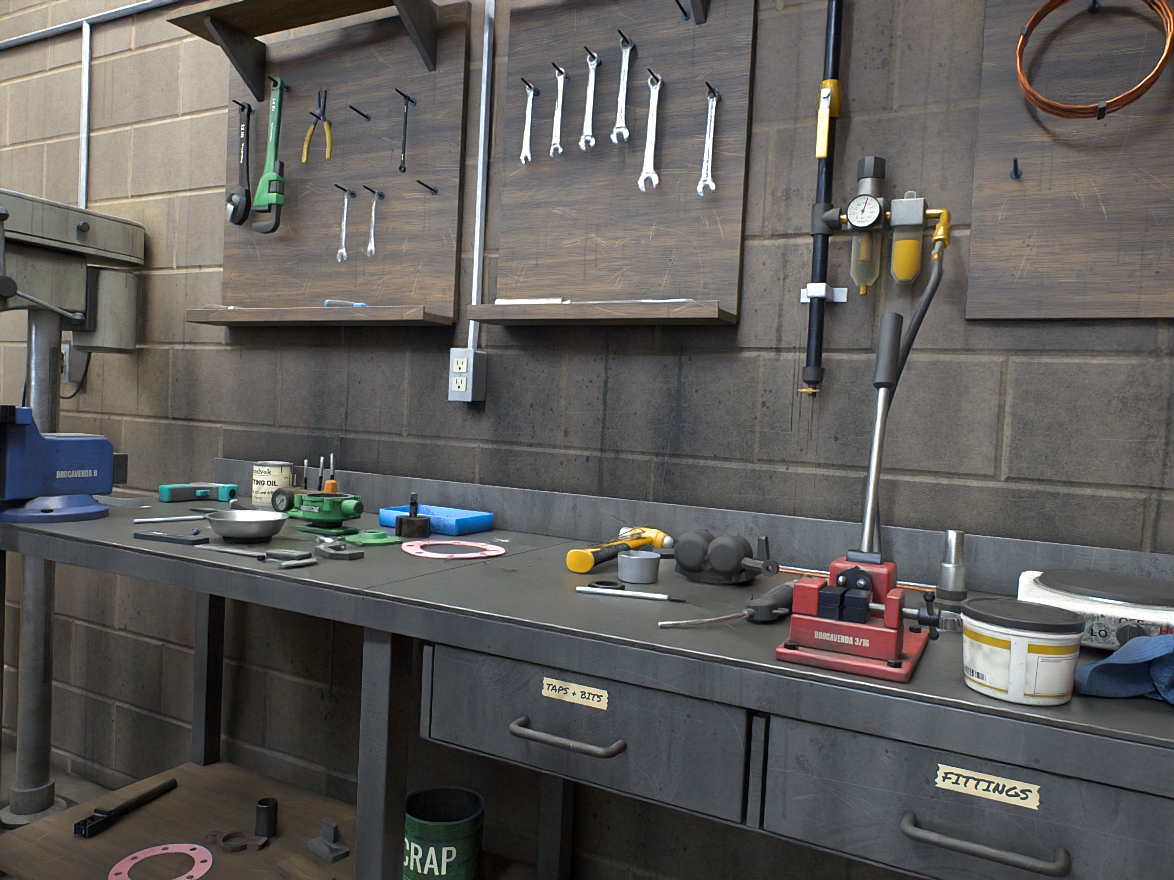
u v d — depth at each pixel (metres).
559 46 1.701
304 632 2.072
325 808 1.927
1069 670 0.794
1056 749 0.762
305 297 2.031
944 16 1.389
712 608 1.136
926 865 0.822
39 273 2.055
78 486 1.648
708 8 1.555
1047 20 1.303
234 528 1.427
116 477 1.739
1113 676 0.835
